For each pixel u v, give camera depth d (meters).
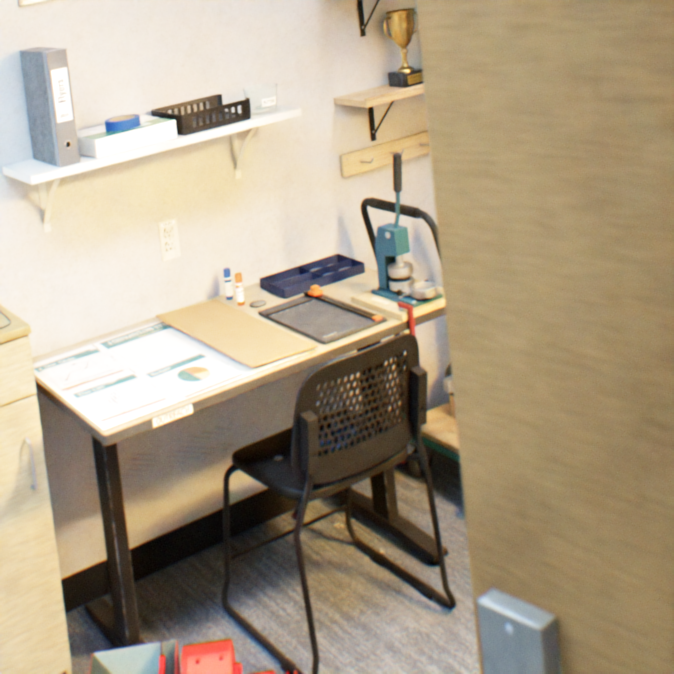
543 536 1.171
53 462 3.610
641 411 1.060
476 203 1.178
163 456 3.802
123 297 3.719
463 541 3.704
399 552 3.696
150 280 3.765
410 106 4.286
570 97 1.072
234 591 3.619
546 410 1.145
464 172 1.184
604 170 1.055
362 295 3.618
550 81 1.087
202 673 2.774
